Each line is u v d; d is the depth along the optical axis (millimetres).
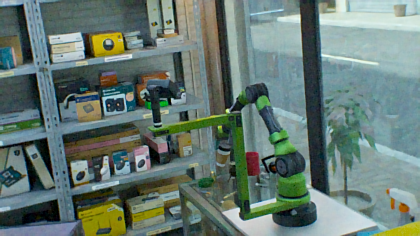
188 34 3832
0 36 3424
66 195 3264
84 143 3508
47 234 2160
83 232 2243
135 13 3689
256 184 2674
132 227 3531
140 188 3765
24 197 3247
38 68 3092
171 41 3450
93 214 3388
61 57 3181
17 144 3295
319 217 2260
